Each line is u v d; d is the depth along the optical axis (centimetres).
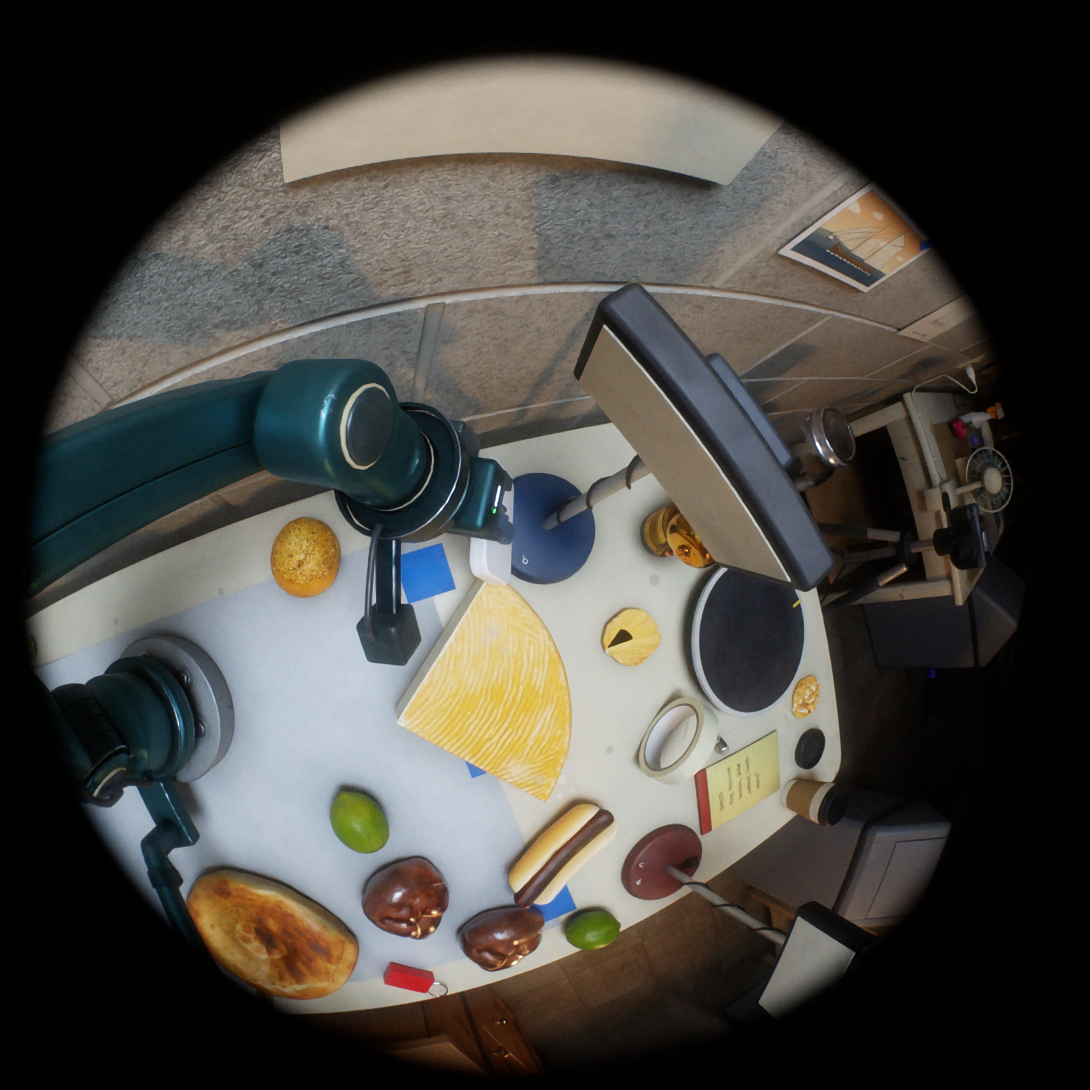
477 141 11.4
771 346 44.0
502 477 25.8
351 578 44.5
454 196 14.9
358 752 42.5
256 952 32.0
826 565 16.4
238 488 37.5
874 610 164.5
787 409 83.5
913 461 93.6
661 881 48.5
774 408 79.5
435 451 25.6
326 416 13.4
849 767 162.8
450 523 23.8
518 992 109.8
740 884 139.5
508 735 40.9
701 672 50.2
